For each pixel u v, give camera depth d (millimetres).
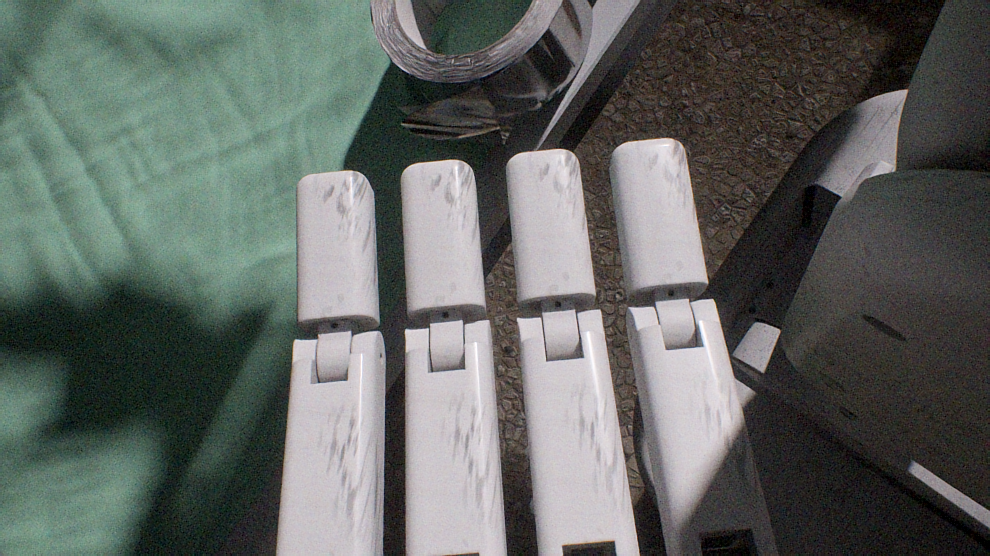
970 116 91
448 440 126
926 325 105
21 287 515
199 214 479
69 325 495
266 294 451
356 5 471
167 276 477
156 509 446
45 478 477
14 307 514
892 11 1155
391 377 430
